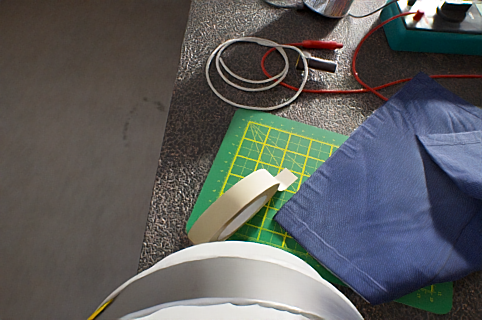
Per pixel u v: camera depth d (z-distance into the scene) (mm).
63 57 1533
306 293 62
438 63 469
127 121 1398
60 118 1374
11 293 1048
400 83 442
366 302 303
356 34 481
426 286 300
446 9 444
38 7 1677
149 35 1653
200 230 246
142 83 1503
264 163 360
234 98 402
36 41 1565
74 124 1367
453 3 437
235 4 487
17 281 1066
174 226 320
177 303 53
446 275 300
